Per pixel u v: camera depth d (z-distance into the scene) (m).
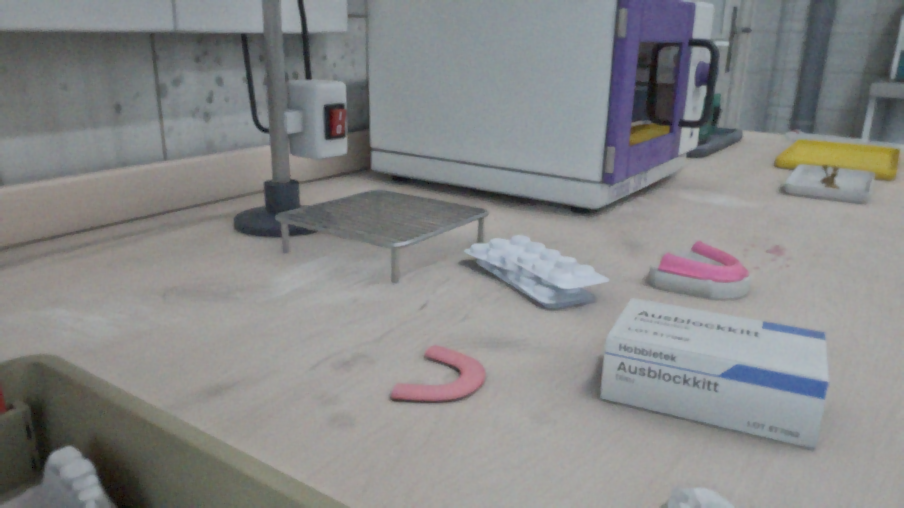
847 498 0.287
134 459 0.250
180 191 0.690
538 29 0.681
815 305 0.491
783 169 0.982
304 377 0.374
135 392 0.355
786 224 0.698
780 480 0.297
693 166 0.988
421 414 0.341
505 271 0.527
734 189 0.849
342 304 0.473
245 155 0.747
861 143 1.176
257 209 0.661
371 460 0.304
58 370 0.272
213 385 0.364
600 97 0.662
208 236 0.614
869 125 2.289
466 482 0.291
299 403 0.348
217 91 0.724
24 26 0.515
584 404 0.354
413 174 0.812
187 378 0.370
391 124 0.813
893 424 0.342
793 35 2.881
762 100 2.900
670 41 0.735
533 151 0.716
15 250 0.566
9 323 0.431
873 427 0.339
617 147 0.668
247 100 0.757
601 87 0.659
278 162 0.633
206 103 0.716
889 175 0.917
